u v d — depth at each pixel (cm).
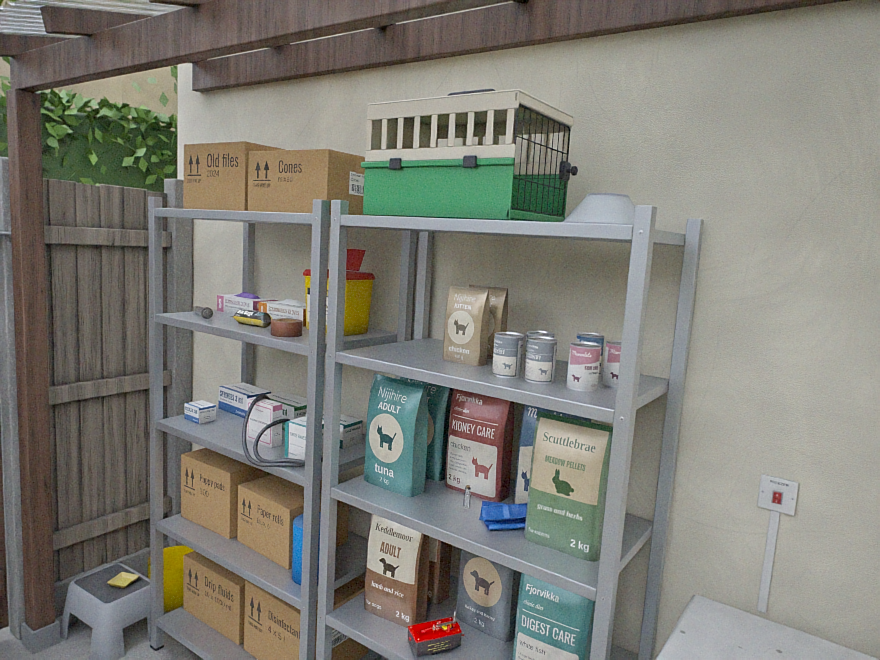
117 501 282.7
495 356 158.0
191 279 292.5
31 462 234.3
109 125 635.7
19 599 248.3
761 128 153.0
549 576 143.8
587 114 178.0
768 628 145.3
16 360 232.0
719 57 157.2
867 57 139.8
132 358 279.7
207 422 237.5
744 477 161.6
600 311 180.4
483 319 169.2
